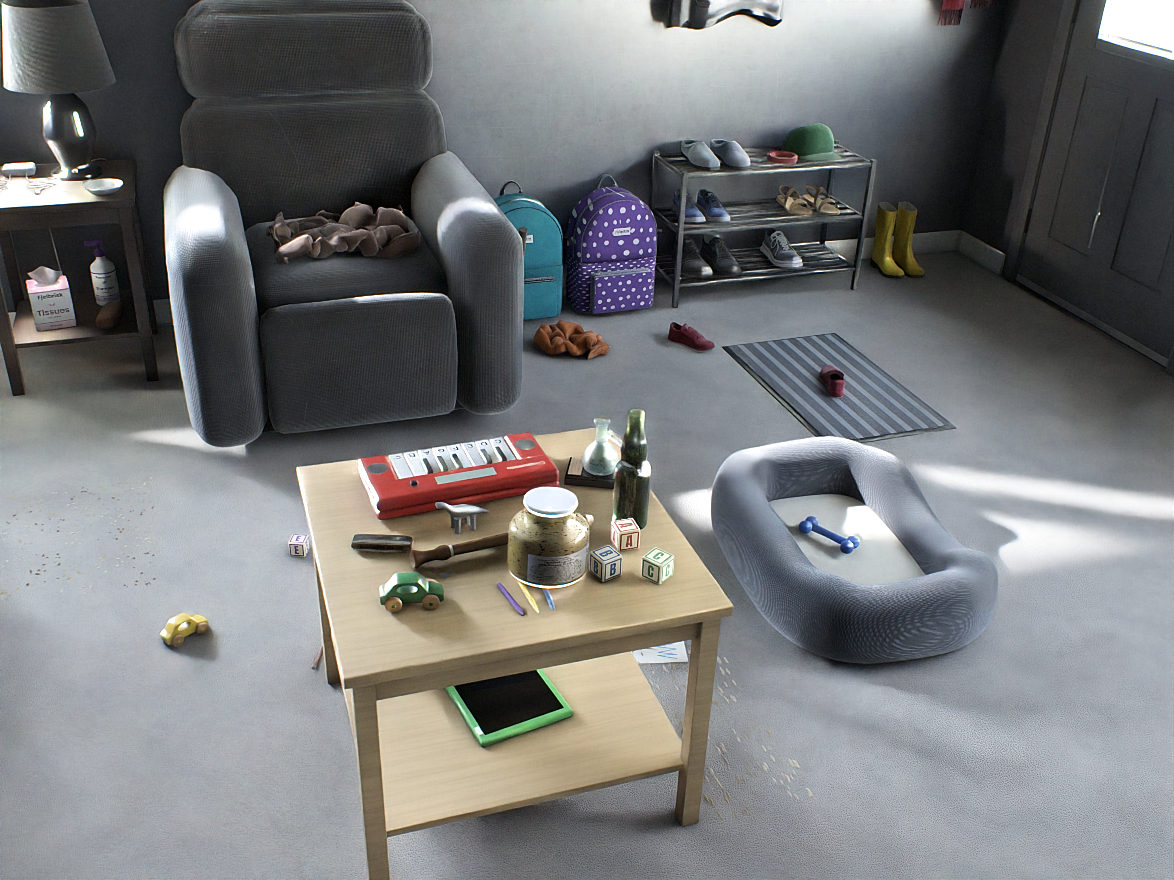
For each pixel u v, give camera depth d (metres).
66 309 3.470
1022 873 2.019
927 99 4.469
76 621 2.535
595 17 3.909
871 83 4.359
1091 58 4.005
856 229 4.652
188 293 2.846
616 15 3.929
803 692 2.410
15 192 3.284
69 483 3.026
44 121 3.328
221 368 2.946
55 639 2.480
